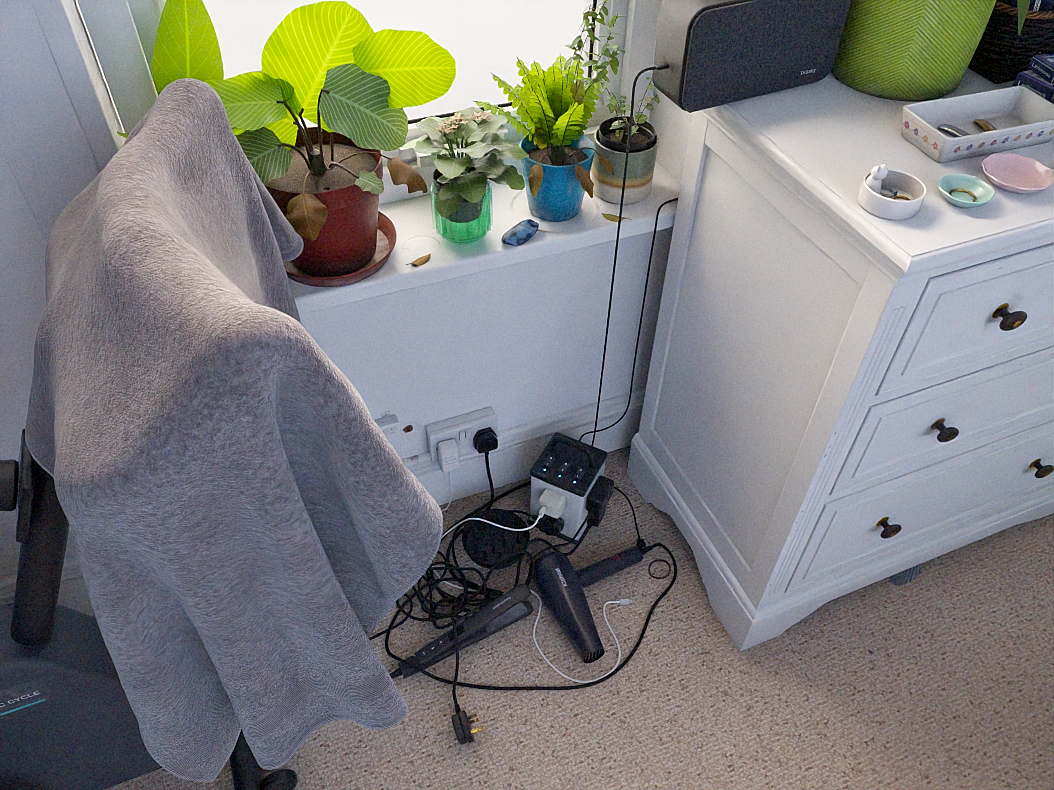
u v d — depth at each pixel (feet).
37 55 3.103
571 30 4.575
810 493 4.184
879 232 3.103
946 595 5.606
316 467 2.523
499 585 5.588
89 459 2.192
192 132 2.854
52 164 3.387
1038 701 5.099
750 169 3.877
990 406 4.324
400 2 4.111
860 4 3.686
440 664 5.186
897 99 3.830
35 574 3.225
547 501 5.471
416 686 5.083
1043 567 5.778
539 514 5.467
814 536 4.582
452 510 6.011
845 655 5.286
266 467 2.240
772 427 4.340
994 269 3.412
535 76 4.352
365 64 3.745
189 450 2.126
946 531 5.394
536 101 4.075
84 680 3.642
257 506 2.319
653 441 5.771
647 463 5.866
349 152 4.123
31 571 3.212
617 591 5.575
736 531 5.027
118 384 2.210
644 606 5.500
